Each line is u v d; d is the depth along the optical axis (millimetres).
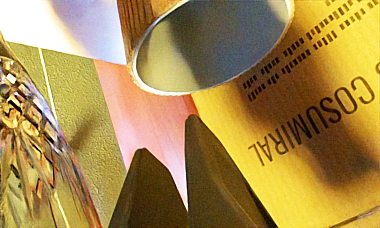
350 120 304
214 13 273
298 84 337
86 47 348
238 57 260
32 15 294
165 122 498
